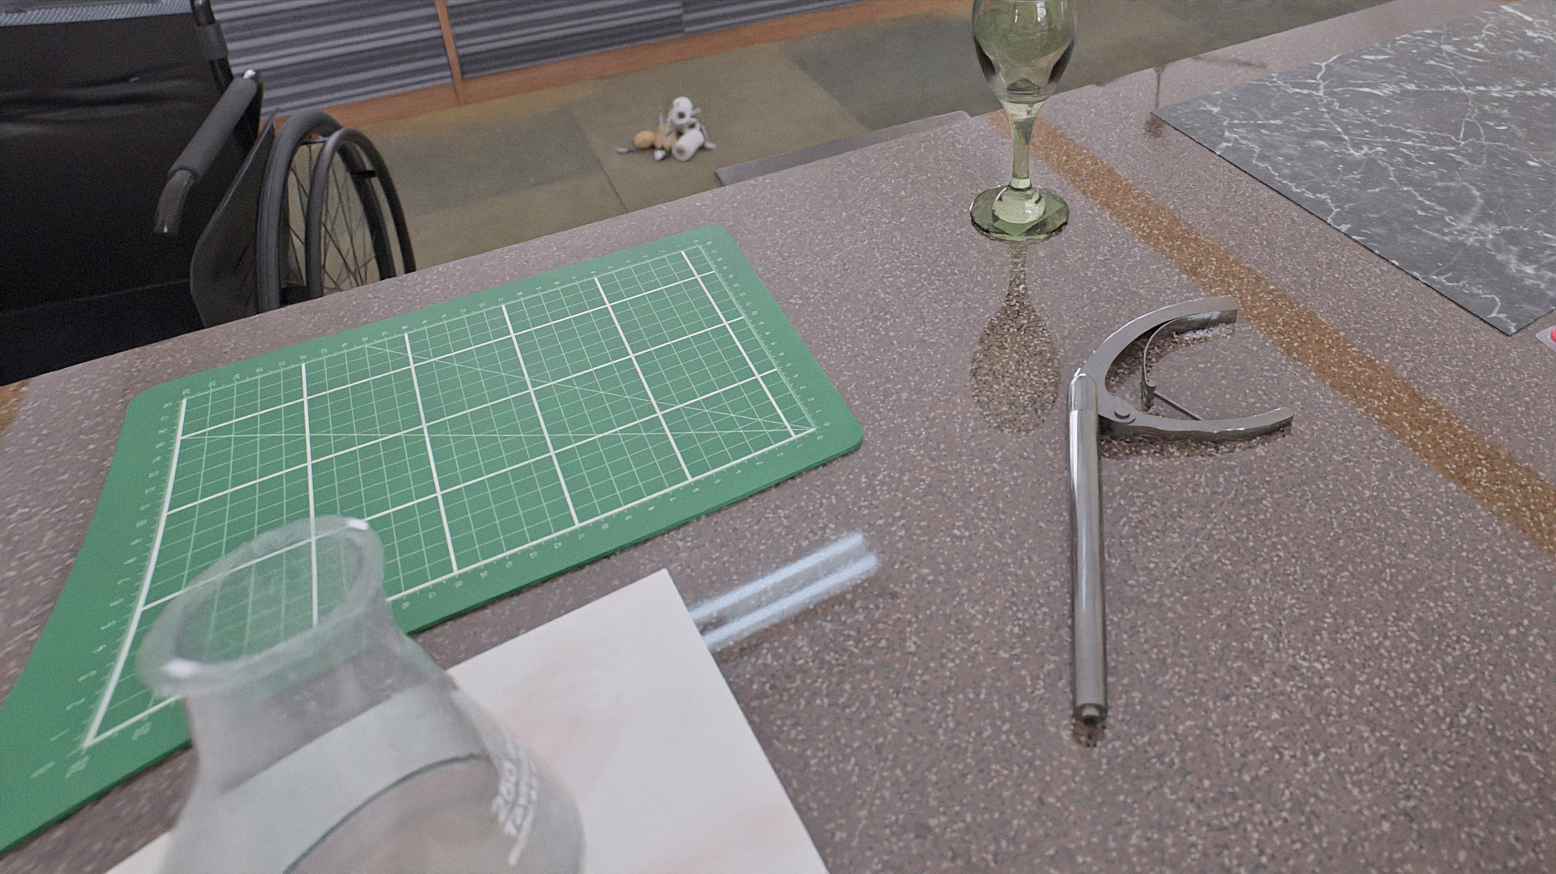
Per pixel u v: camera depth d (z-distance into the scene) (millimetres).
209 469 472
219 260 1182
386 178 1670
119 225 1349
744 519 463
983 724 382
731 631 413
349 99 2542
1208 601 432
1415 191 730
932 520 466
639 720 348
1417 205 713
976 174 734
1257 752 374
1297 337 586
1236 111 833
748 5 3040
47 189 1307
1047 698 392
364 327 565
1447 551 457
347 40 2492
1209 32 3294
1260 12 3462
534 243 647
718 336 569
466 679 358
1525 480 495
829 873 333
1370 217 698
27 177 1295
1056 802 356
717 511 467
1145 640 415
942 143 773
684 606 390
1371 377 558
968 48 3127
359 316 577
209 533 441
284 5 2388
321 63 2477
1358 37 982
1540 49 965
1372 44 967
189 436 489
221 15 2323
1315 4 3542
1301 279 635
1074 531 447
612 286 606
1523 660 408
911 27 3262
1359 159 768
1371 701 392
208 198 1376
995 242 659
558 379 536
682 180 2405
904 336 576
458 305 586
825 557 446
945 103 2792
